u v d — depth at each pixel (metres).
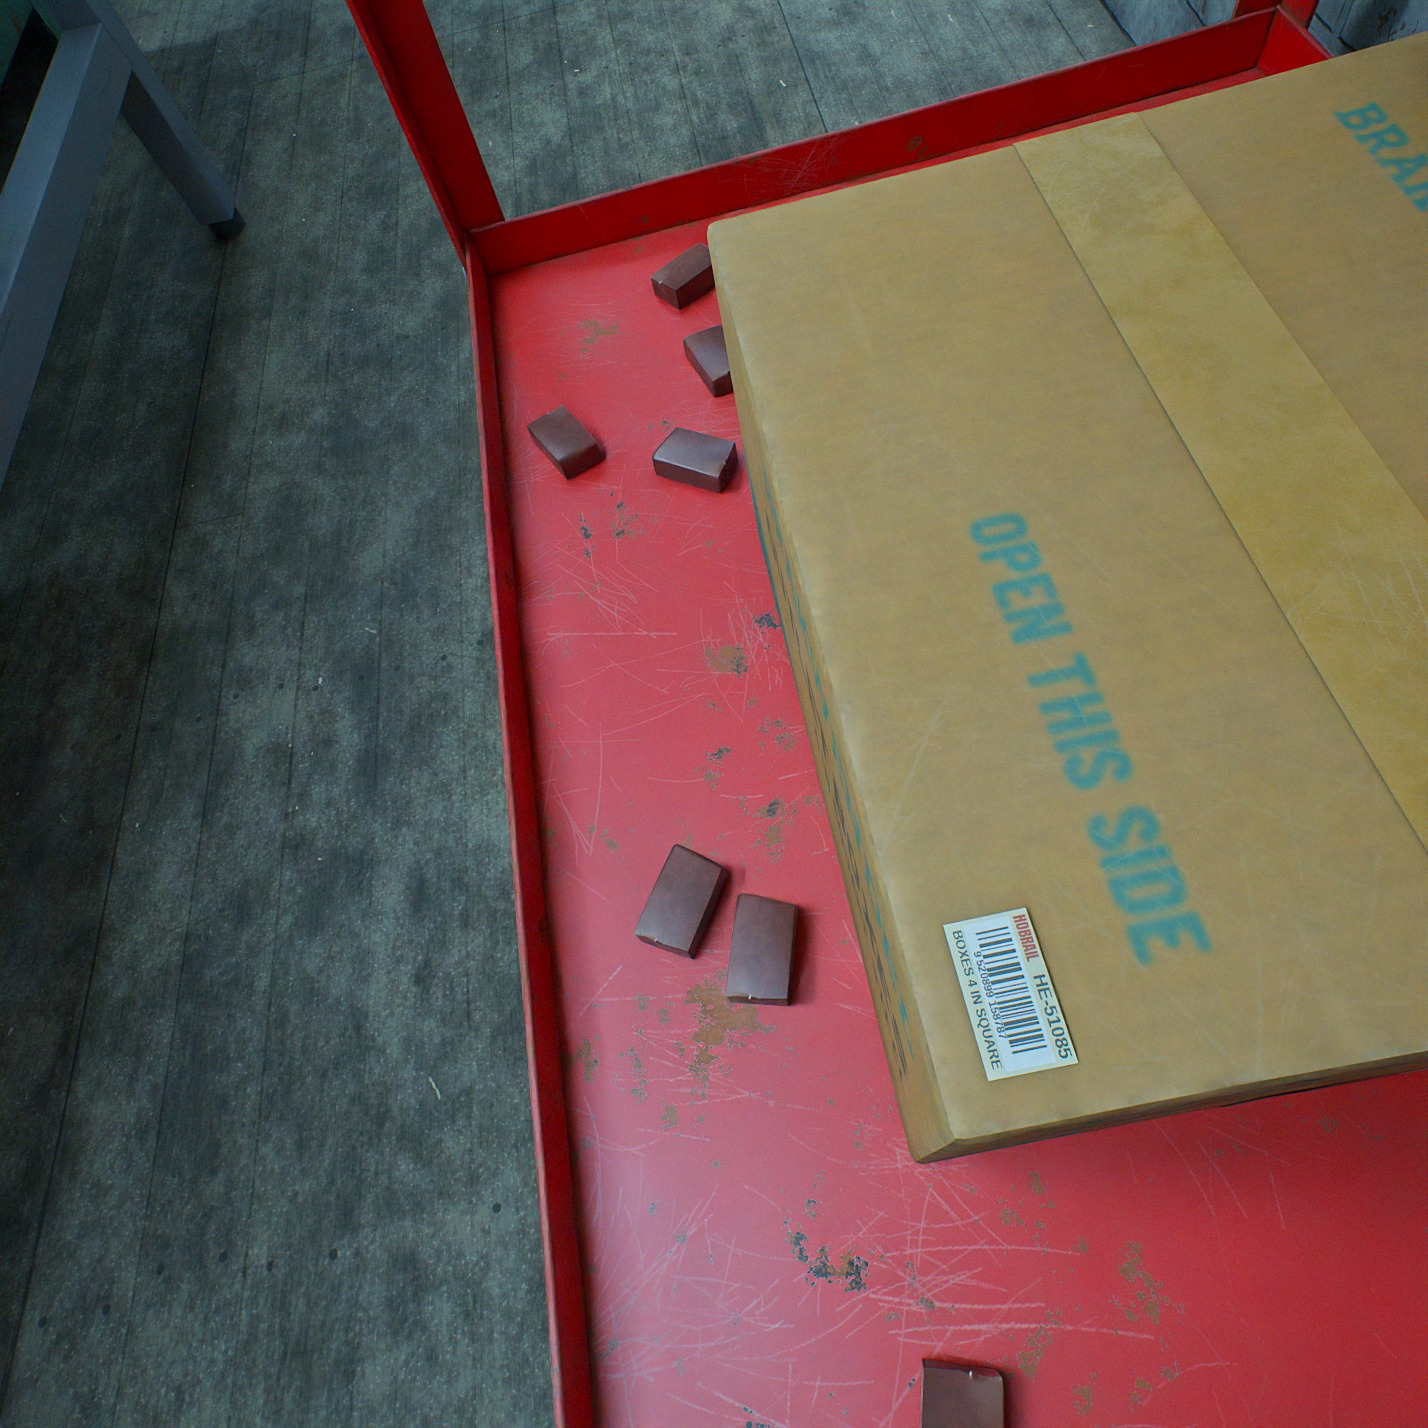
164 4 1.407
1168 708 0.238
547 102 1.115
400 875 0.658
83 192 0.806
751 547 0.534
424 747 0.705
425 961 0.624
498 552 0.524
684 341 0.602
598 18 1.191
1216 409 0.282
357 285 1.000
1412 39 0.346
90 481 0.915
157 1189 0.581
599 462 0.585
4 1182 0.599
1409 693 0.230
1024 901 0.220
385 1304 0.531
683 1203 0.380
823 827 0.447
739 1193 0.378
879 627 0.263
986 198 0.344
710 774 0.470
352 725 0.726
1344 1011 0.199
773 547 0.391
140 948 0.663
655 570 0.537
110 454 0.930
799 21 1.111
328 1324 0.531
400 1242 0.545
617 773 0.478
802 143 0.650
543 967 0.421
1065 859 0.224
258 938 0.652
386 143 1.128
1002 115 0.659
